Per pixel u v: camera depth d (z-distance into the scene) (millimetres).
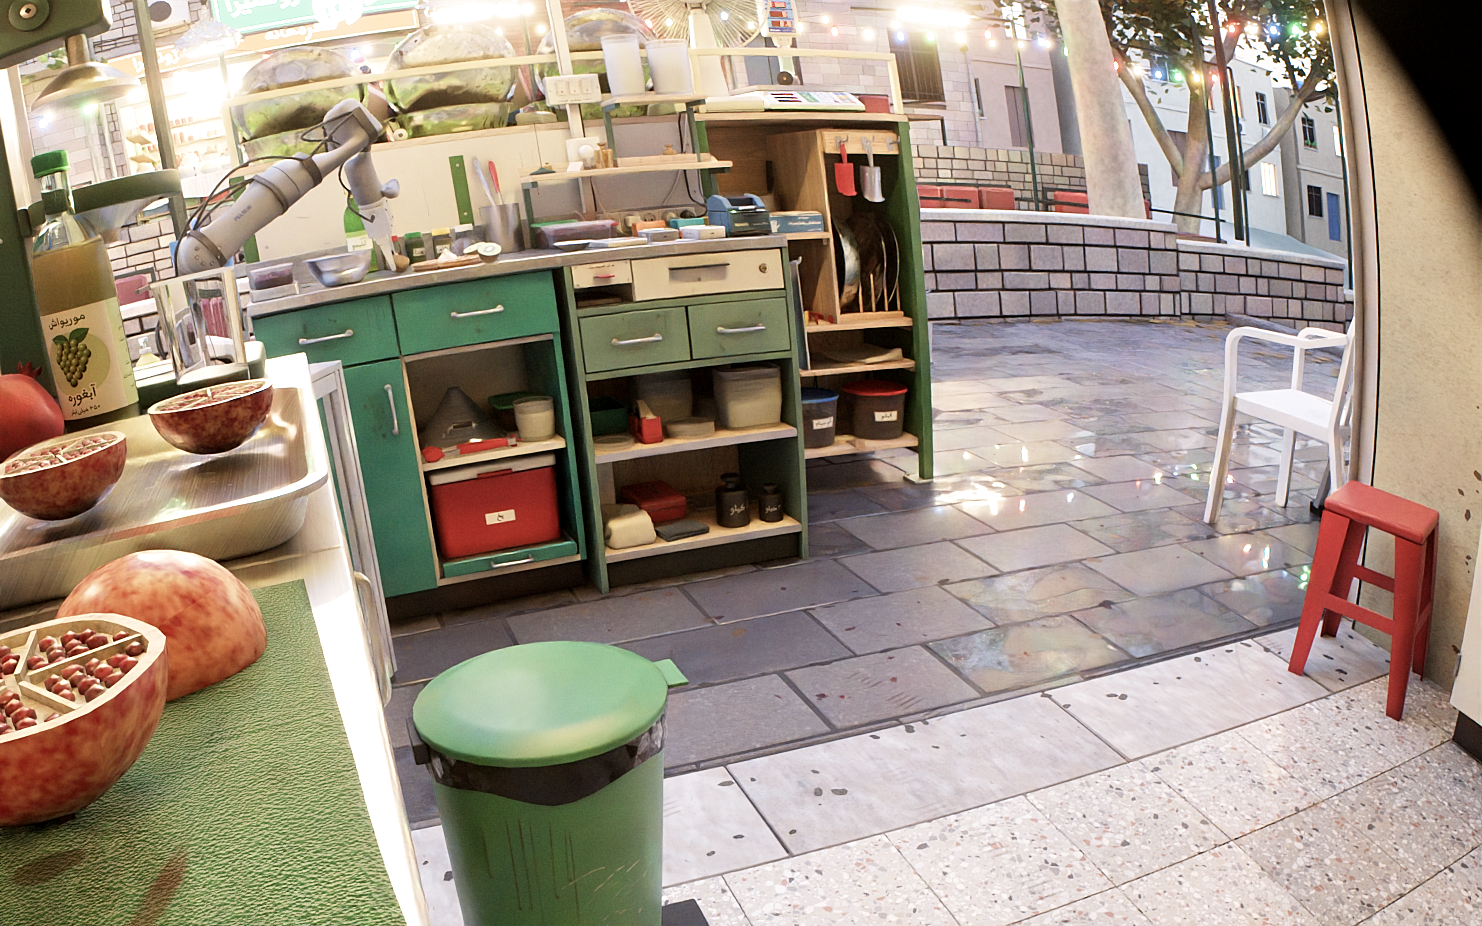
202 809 286
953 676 2104
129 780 308
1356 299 1618
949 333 5900
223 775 301
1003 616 2314
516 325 2471
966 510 2987
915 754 1874
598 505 2681
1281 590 2182
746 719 2098
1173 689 1880
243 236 1947
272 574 455
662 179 2765
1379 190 1391
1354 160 1455
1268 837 1409
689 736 2078
